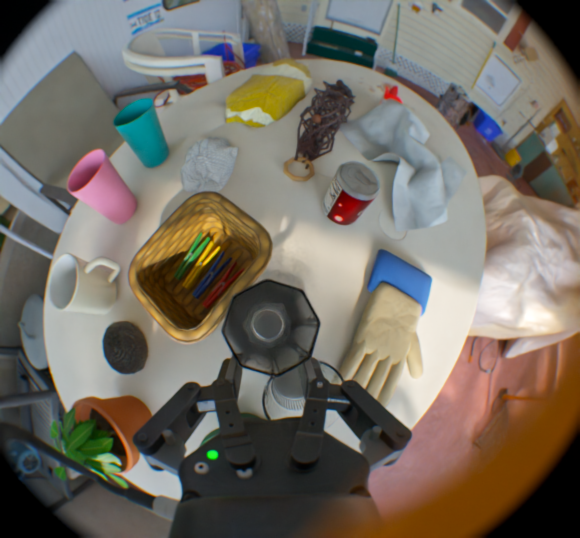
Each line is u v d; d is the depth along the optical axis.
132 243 0.294
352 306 0.297
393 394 0.258
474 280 0.335
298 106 0.432
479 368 0.941
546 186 1.618
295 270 0.306
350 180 0.255
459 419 0.816
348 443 0.229
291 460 0.058
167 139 0.369
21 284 0.436
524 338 0.722
